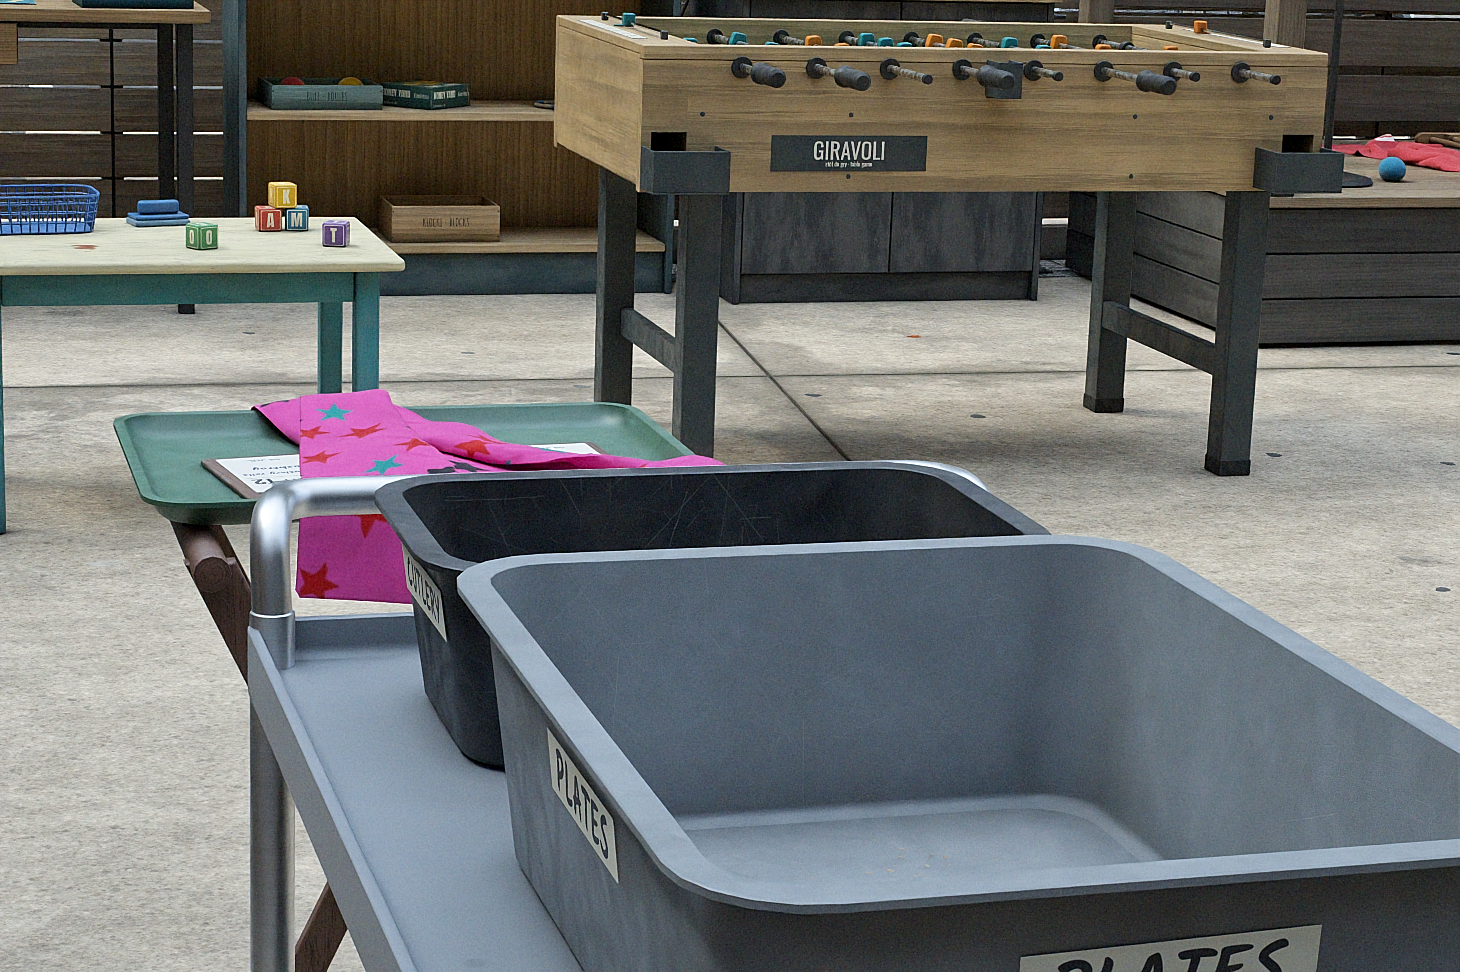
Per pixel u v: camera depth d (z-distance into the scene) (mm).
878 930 932
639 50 5485
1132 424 6512
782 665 1346
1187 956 969
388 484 1531
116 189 8075
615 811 1060
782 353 7215
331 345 5725
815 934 927
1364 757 1149
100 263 5095
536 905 1248
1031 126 5711
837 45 5855
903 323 7707
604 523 1573
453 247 7844
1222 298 5978
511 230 8157
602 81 5769
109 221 5582
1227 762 1258
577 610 1315
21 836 3705
